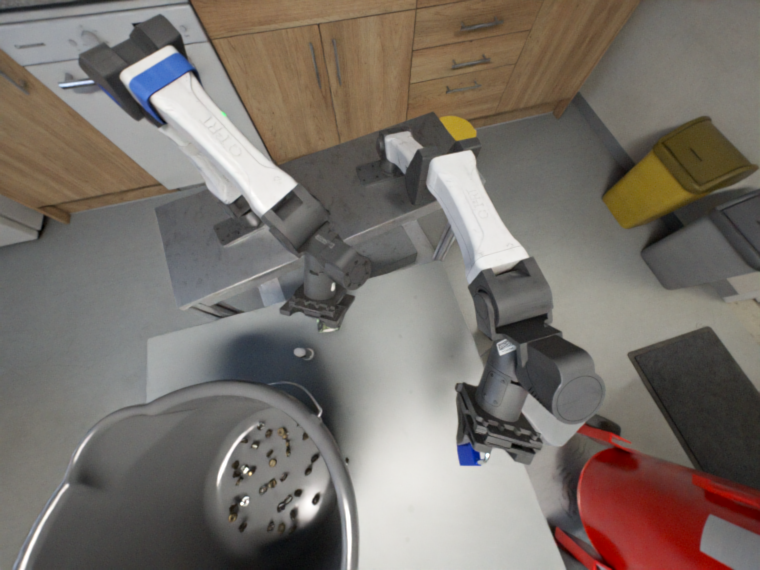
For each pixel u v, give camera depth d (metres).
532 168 1.708
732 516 0.597
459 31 1.172
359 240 0.727
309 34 1.028
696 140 1.185
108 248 1.456
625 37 1.530
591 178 1.687
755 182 1.210
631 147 1.641
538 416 0.774
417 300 0.620
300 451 0.507
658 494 0.734
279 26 0.982
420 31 1.128
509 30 1.230
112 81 0.265
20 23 0.808
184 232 0.681
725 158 1.132
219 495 0.480
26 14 0.795
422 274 0.643
